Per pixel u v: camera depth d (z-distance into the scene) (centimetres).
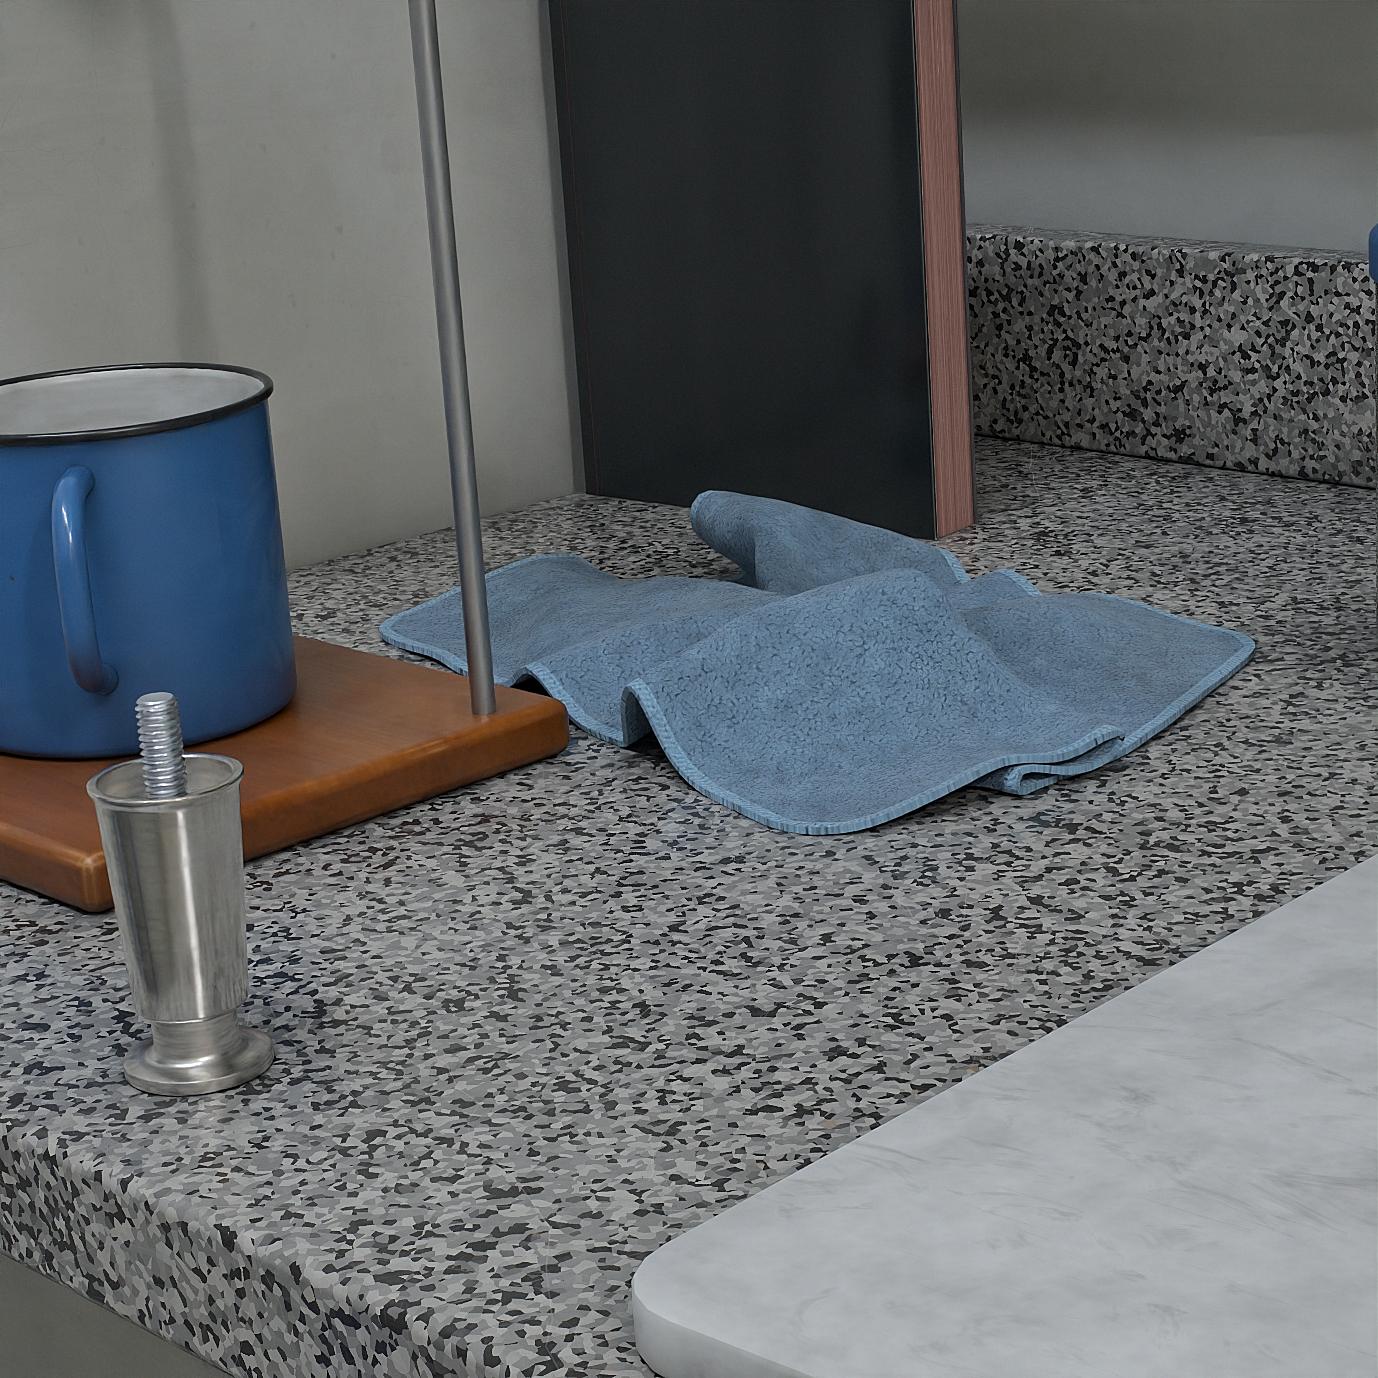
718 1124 54.4
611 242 98.8
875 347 92.8
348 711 75.3
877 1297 45.6
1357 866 61.4
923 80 89.9
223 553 72.6
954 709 73.3
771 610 75.0
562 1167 53.1
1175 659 78.3
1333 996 55.2
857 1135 53.6
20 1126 56.4
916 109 89.7
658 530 96.9
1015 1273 46.0
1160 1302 44.9
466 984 61.5
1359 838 66.2
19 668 72.3
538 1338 47.4
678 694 73.3
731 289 96.0
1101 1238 46.9
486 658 73.9
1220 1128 50.3
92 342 89.4
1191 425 100.2
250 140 92.1
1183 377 99.9
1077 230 104.4
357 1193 52.7
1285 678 77.6
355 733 73.5
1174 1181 48.6
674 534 96.3
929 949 61.7
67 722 72.3
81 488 68.8
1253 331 97.5
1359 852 65.3
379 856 69.2
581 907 65.2
